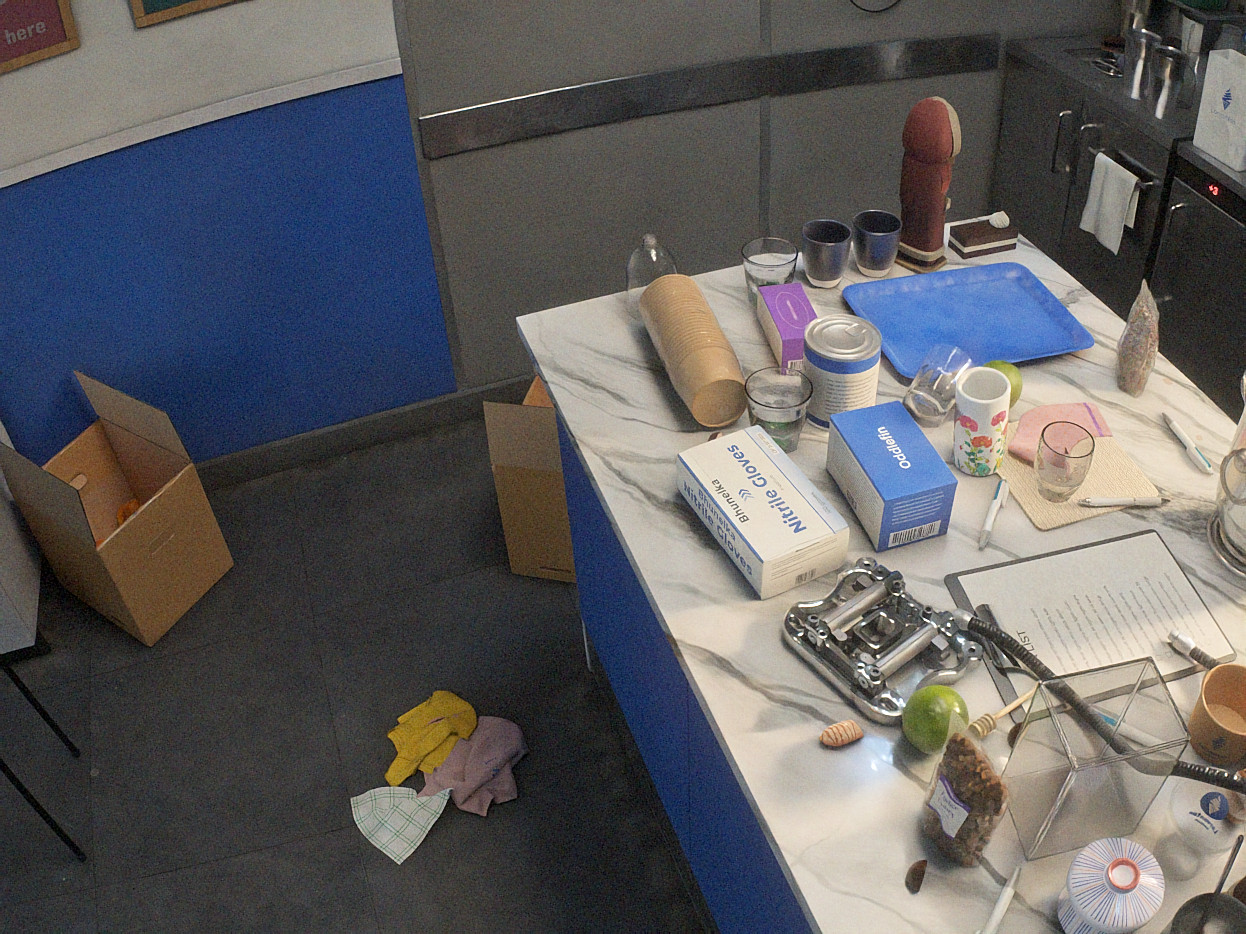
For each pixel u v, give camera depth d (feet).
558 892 6.236
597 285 9.320
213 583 8.307
